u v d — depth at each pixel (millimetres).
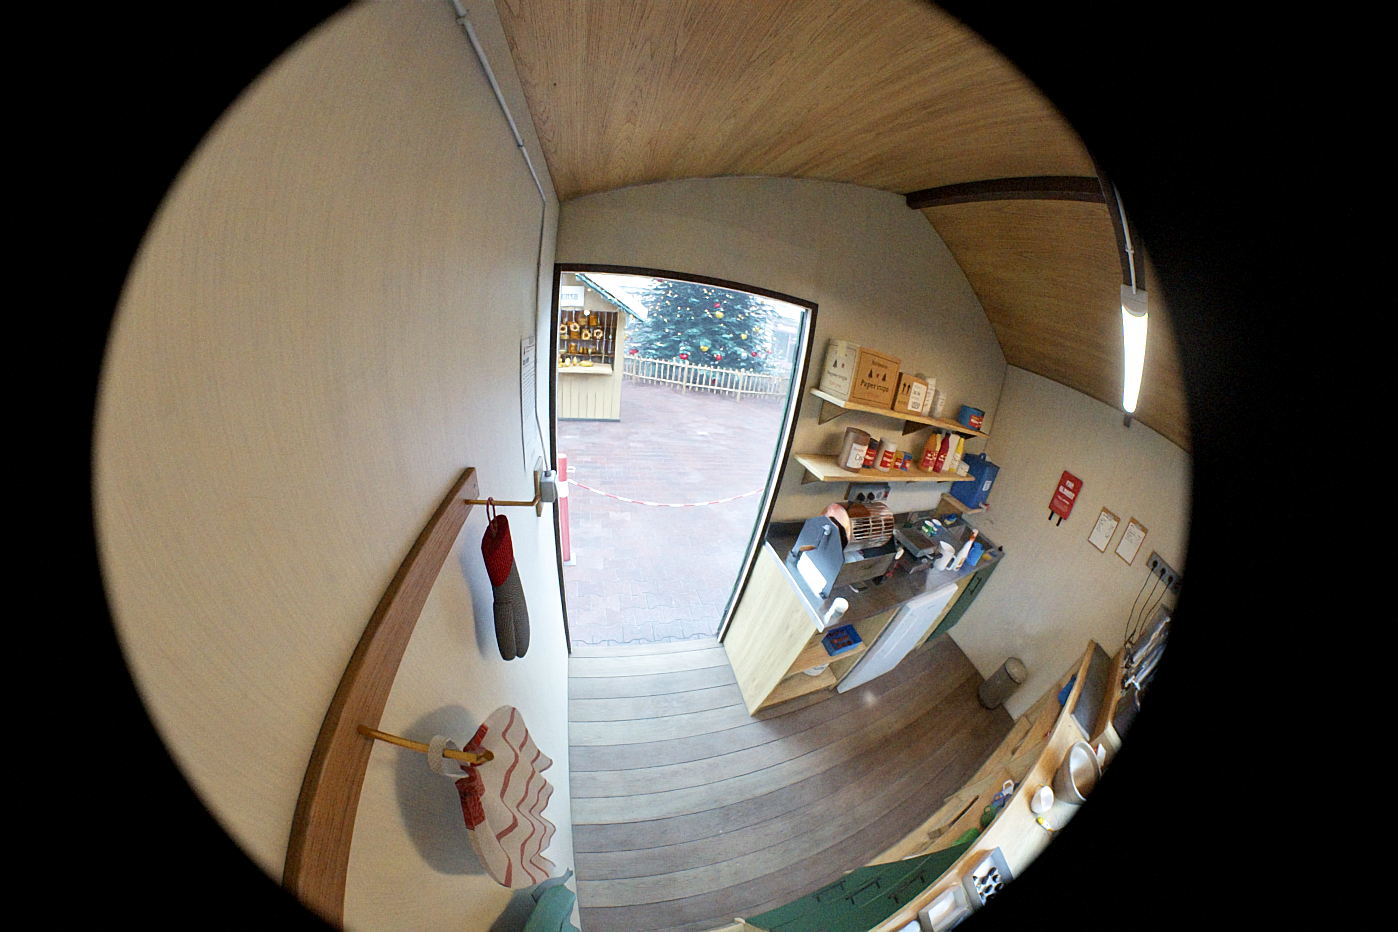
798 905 327
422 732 173
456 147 170
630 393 8340
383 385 177
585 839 771
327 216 78
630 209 847
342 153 63
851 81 217
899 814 649
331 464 128
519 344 593
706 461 4662
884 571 1169
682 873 630
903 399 1062
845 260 978
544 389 978
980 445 1580
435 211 185
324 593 112
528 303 625
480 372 387
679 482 3991
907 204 833
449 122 139
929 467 1342
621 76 266
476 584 377
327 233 84
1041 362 932
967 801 431
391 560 189
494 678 394
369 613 151
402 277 171
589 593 2254
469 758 106
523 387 655
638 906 473
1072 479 791
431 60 67
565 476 2208
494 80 151
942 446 1296
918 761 896
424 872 74
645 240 904
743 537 3038
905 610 1133
